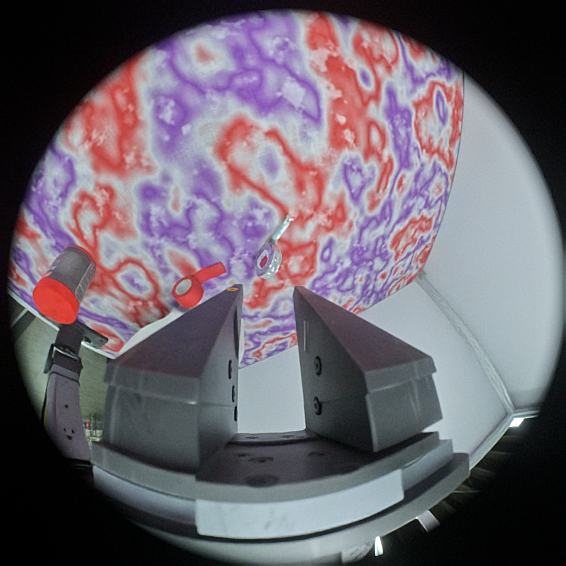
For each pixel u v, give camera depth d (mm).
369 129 188
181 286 270
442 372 432
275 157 194
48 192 74
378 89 136
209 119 132
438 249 491
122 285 230
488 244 285
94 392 1737
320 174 231
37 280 119
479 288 362
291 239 304
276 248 272
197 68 79
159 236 210
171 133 126
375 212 319
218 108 126
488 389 316
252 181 209
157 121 108
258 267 284
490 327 341
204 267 279
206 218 223
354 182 256
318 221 294
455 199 334
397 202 316
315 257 356
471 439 253
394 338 51
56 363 129
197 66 77
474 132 164
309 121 167
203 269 281
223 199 213
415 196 317
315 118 165
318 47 85
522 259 189
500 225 227
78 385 146
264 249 282
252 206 236
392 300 647
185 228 220
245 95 123
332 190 257
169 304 304
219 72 92
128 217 169
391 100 150
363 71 114
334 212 290
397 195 302
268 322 471
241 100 126
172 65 65
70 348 183
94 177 110
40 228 89
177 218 204
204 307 68
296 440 57
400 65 98
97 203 132
